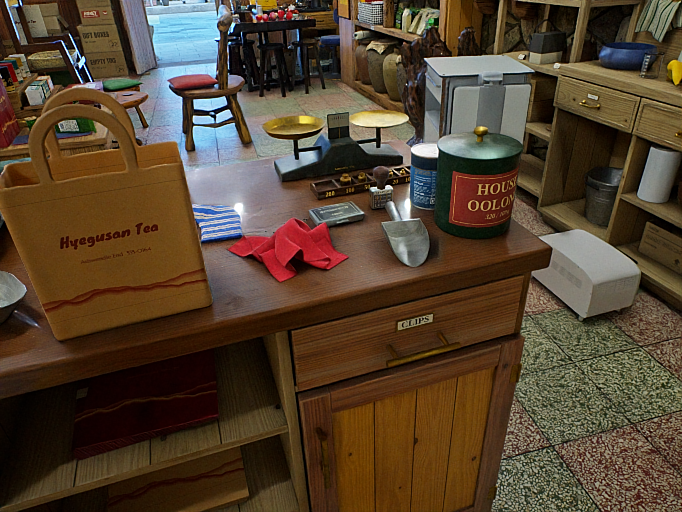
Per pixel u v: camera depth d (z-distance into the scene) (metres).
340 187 1.083
